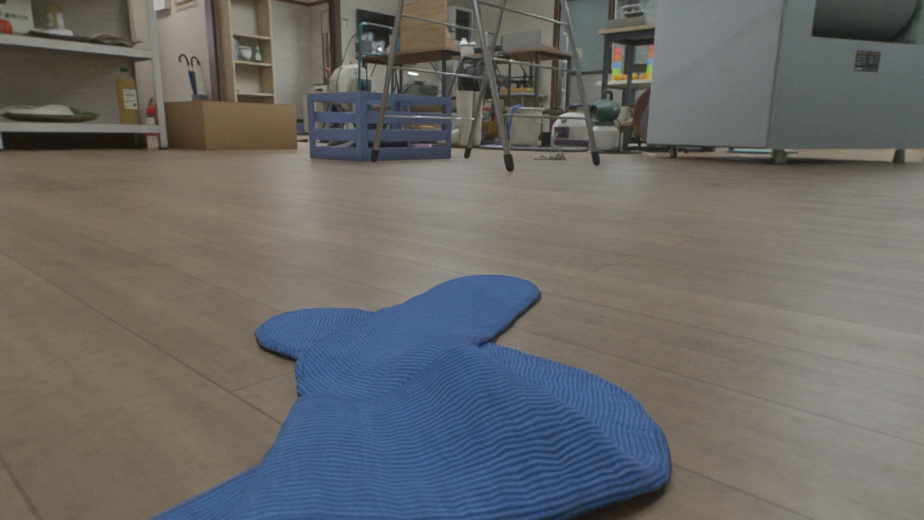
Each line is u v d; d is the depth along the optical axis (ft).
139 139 10.286
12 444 0.678
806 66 6.783
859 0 7.074
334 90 15.535
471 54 15.590
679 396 0.817
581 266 1.600
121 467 0.634
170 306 1.201
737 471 0.638
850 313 1.208
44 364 0.904
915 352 0.997
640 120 11.670
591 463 0.570
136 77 10.152
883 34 7.584
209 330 1.061
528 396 0.621
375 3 23.639
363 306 1.214
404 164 6.285
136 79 10.038
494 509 0.517
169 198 3.019
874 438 0.713
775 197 3.398
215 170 5.040
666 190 3.749
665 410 0.775
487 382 0.632
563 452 0.574
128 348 0.972
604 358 0.950
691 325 1.119
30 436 0.696
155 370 0.885
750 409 0.782
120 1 9.786
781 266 1.628
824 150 13.405
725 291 1.363
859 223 2.434
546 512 0.525
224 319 1.123
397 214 2.547
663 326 1.111
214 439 0.691
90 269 1.504
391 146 7.468
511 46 14.754
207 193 3.271
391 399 0.679
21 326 1.074
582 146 12.320
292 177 4.421
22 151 8.085
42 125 8.331
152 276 1.440
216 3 18.963
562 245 1.893
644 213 2.667
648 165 6.610
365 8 23.314
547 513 0.525
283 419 0.739
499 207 2.822
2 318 1.117
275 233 2.050
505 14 25.302
